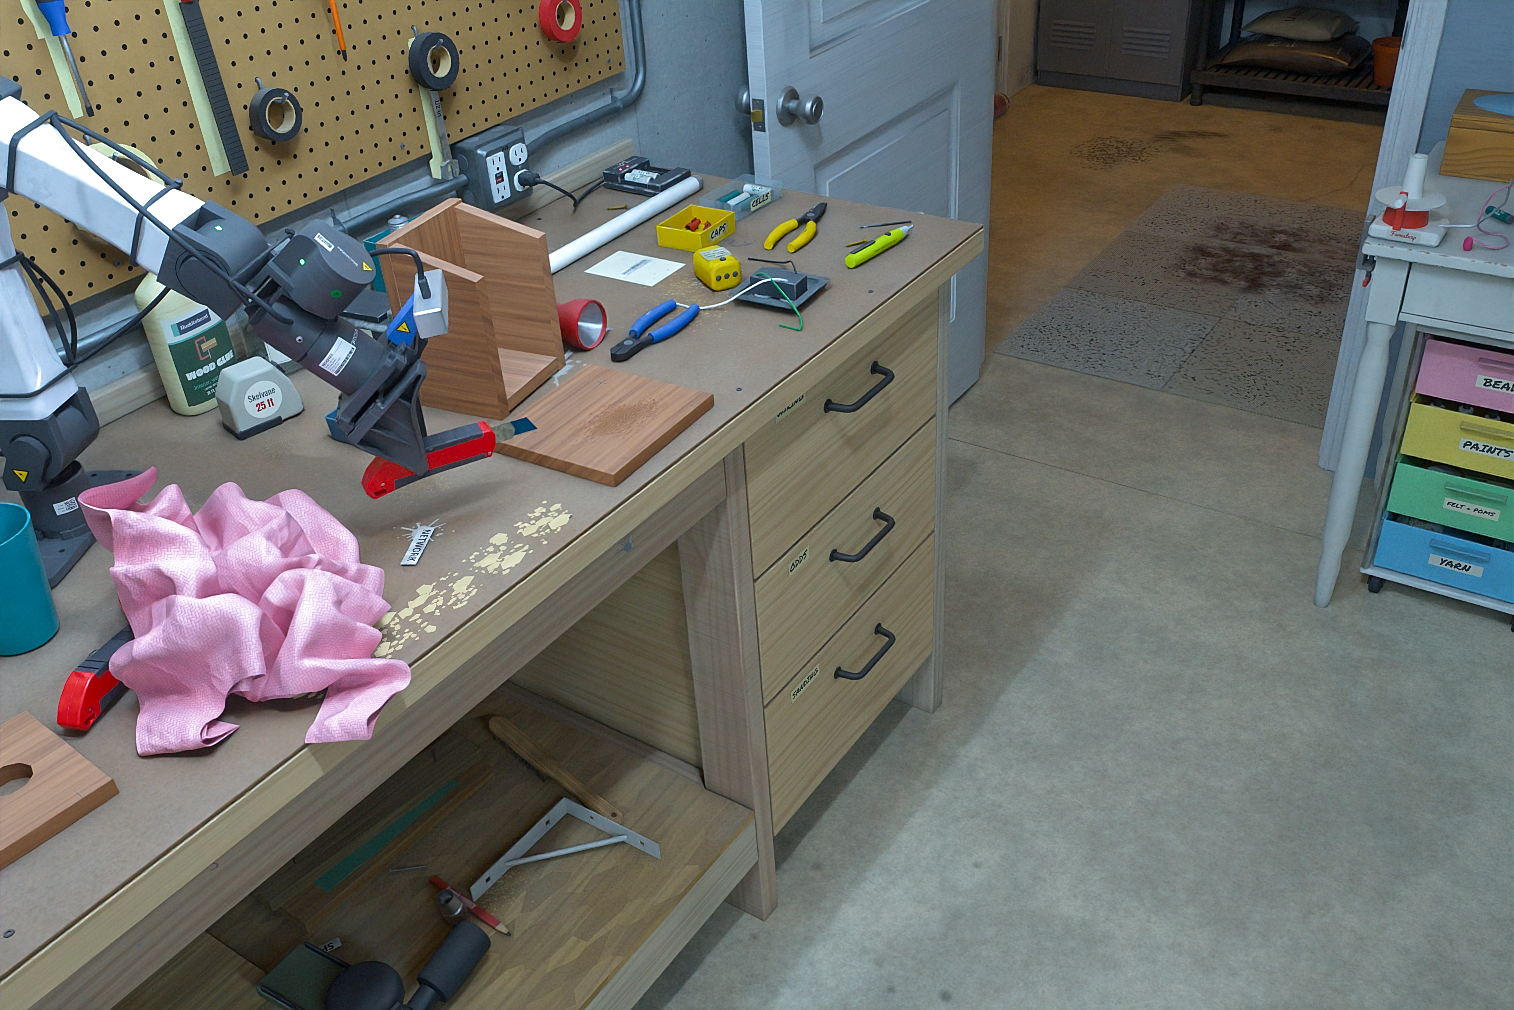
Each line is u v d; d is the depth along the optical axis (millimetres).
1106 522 2845
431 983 1615
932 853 2119
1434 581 2510
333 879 1806
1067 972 1921
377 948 1730
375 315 1669
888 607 2089
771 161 2338
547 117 2061
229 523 1219
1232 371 3347
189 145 1554
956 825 2164
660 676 1931
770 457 1658
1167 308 3662
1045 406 3268
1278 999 1863
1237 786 2198
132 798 1049
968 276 3154
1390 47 4767
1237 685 2399
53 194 1134
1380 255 2143
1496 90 2424
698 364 1605
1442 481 2396
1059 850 2108
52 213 1443
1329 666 2427
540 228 2003
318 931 1759
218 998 1658
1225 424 3148
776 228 1908
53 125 1161
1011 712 2376
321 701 1132
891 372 1800
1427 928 1946
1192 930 1968
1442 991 1858
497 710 2100
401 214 1874
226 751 1088
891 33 2558
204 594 1126
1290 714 2330
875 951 1970
